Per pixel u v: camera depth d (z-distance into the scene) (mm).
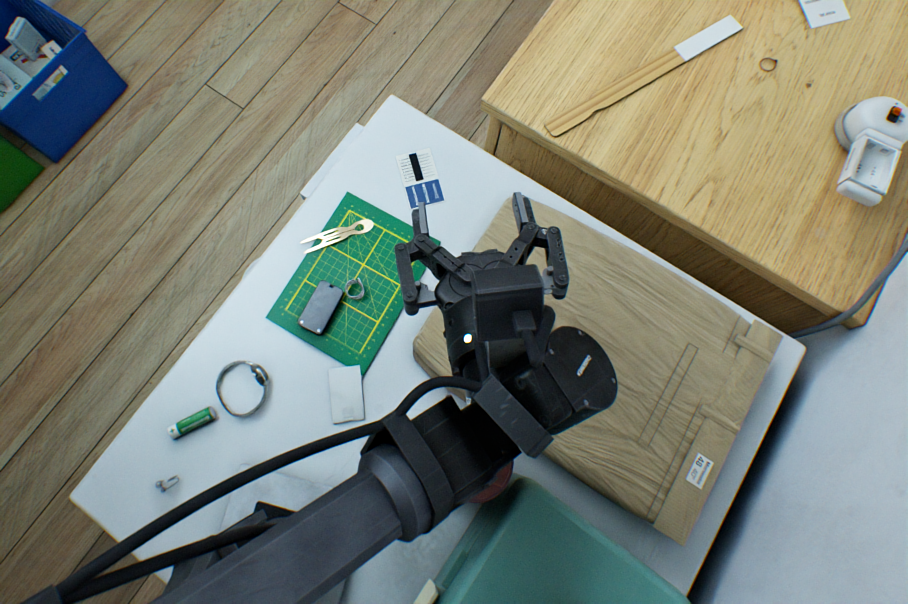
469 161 798
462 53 1842
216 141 1756
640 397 672
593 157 765
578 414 397
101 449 1490
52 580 1400
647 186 751
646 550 649
